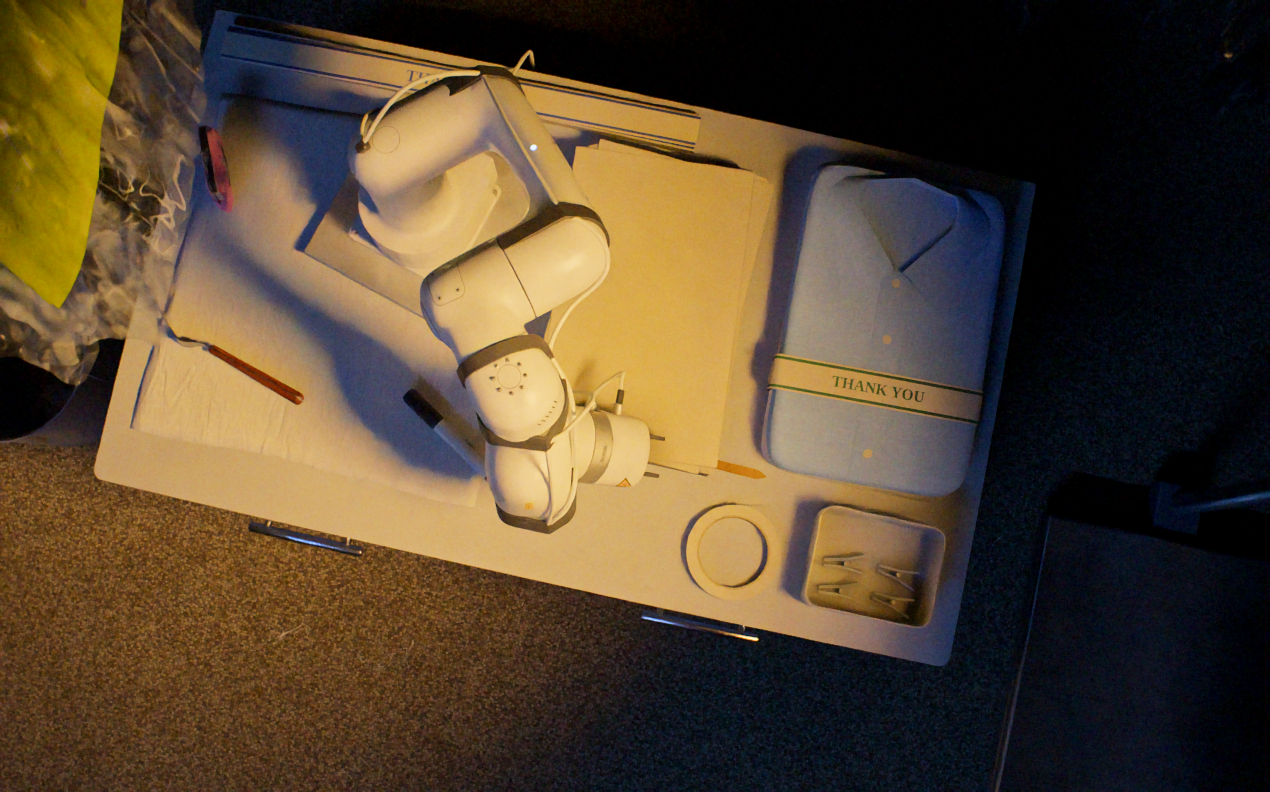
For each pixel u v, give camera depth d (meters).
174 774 2.065
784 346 1.592
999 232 1.596
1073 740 2.026
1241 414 2.172
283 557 2.109
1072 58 2.234
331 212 1.626
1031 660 2.039
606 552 1.605
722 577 1.605
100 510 2.110
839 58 2.224
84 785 2.059
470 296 1.246
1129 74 2.234
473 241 1.621
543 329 1.633
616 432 1.510
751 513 1.602
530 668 2.099
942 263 1.584
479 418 1.307
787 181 1.662
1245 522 2.146
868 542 1.609
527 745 2.085
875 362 1.585
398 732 2.082
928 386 1.582
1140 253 2.198
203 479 1.603
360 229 1.619
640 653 2.105
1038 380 2.170
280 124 1.654
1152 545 2.063
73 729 2.069
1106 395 2.170
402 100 1.369
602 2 2.225
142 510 2.111
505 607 2.108
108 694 2.077
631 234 1.608
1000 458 2.154
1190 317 2.188
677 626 1.674
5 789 2.055
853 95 2.217
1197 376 2.177
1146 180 2.213
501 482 1.355
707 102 2.209
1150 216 2.206
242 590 2.101
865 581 1.604
